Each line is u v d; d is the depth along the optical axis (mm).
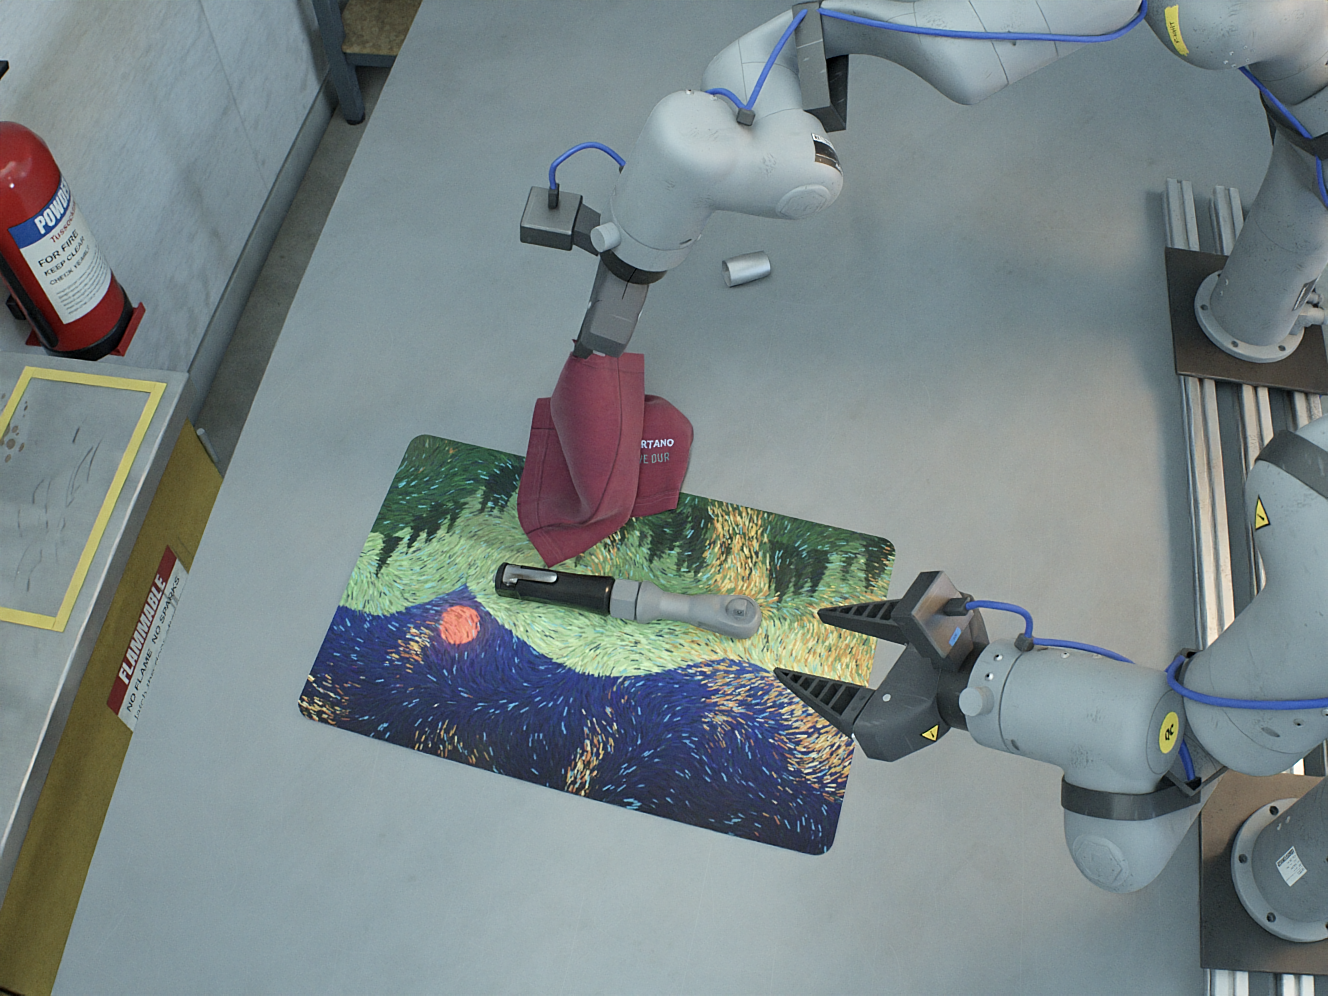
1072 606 1208
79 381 1360
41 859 1190
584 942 1044
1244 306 1283
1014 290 1414
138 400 1347
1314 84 981
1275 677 636
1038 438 1309
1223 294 1307
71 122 1864
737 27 1653
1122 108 1577
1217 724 684
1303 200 1159
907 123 1555
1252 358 1312
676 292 1411
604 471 1204
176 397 1349
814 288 1414
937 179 1504
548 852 1085
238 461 1296
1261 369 1312
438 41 1644
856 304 1402
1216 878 1030
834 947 1042
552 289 1414
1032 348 1371
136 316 1840
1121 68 1619
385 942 1042
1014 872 1073
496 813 1104
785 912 1058
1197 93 1597
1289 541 628
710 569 1227
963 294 1410
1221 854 1041
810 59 914
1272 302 1258
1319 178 998
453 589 1215
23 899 1159
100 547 1250
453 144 1538
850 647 1183
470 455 1295
